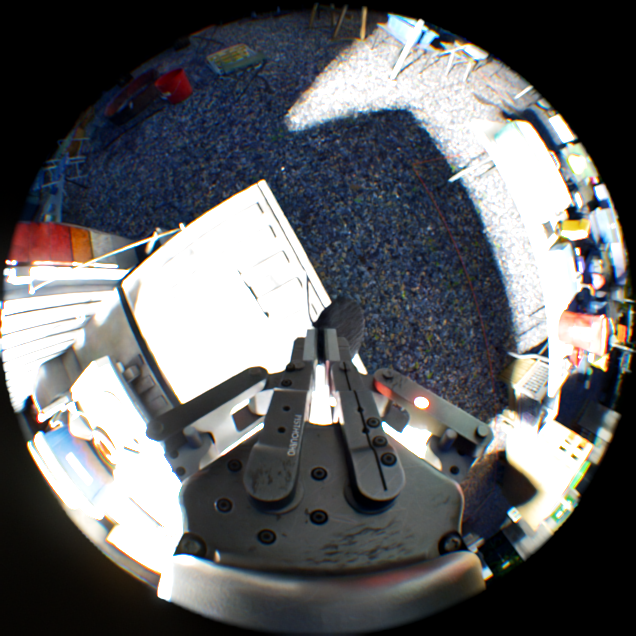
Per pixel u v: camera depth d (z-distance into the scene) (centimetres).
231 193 129.3
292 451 5.1
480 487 188.1
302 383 8.8
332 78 115.3
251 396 8.5
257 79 110.4
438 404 7.5
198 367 60.0
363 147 129.0
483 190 136.3
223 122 117.8
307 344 11.8
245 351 60.2
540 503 79.5
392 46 102.3
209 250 56.3
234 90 112.1
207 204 128.4
